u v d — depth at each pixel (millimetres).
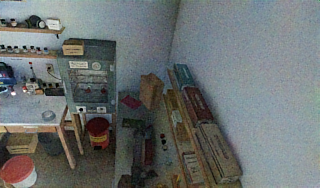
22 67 1857
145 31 1855
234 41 858
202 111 1016
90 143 2489
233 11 861
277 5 598
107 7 1636
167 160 1592
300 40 517
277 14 600
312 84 482
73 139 2487
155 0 1670
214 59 1055
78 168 2173
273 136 620
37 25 1506
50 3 1519
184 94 1170
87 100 2003
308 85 494
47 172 2054
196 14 1319
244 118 782
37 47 1659
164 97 1629
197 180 984
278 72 602
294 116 539
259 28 690
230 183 772
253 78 728
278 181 588
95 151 2405
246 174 755
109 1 1605
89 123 2279
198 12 1283
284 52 577
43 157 2190
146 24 1809
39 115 1613
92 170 2188
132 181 1226
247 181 747
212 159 792
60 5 1547
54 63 1901
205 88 1170
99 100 2038
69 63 1451
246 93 772
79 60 1451
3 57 1744
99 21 1707
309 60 490
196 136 958
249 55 752
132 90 2334
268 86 648
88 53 1543
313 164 472
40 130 1611
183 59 1606
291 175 540
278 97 602
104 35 1806
